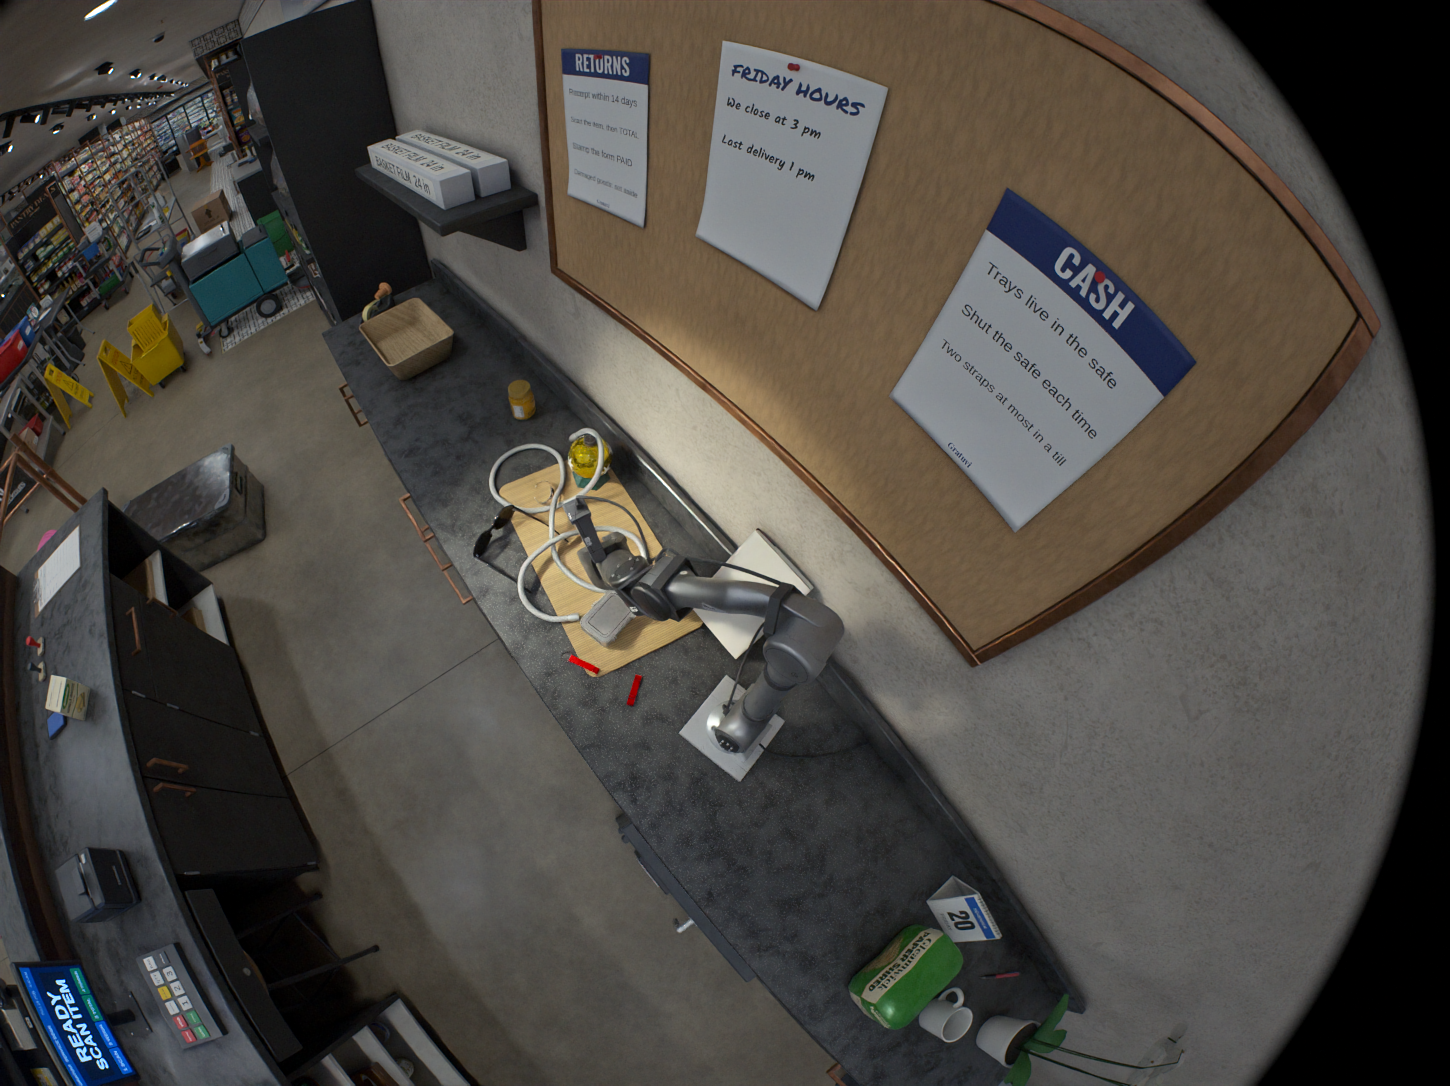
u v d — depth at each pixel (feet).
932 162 0.928
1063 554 1.269
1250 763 0.629
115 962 1.909
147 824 2.542
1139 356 0.728
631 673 3.188
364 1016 3.443
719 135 1.441
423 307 4.577
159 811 2.790
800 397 2.049
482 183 2.652
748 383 2.286
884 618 2.405
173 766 3.215
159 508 6.023
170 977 1.902
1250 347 0.385
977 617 1.772
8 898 1.474
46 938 1.621
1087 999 1.599
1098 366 0.864
